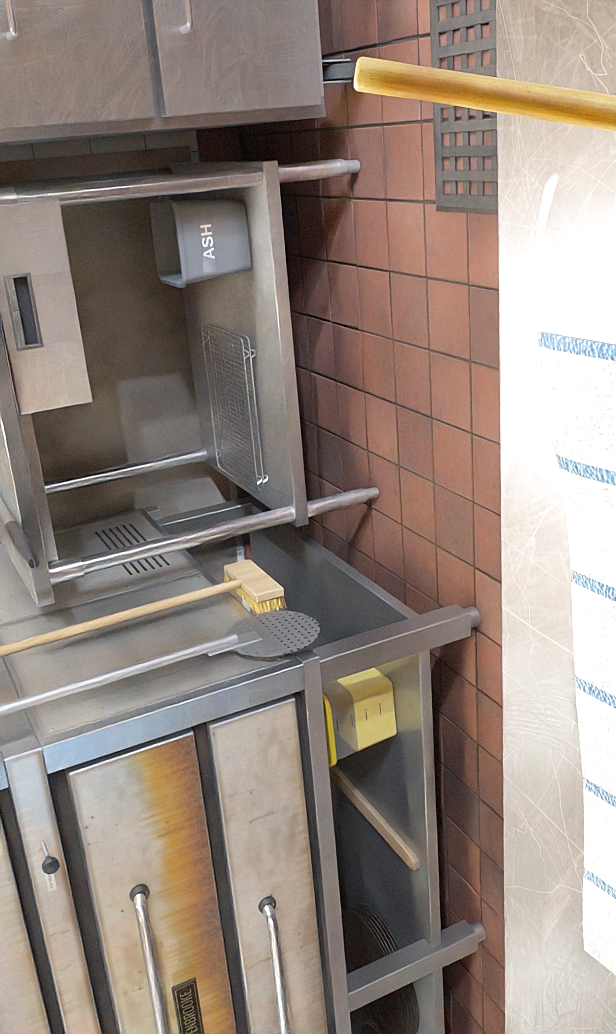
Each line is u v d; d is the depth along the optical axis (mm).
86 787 1885
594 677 428
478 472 2144
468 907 2679
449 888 2759
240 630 2131
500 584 2170
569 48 358
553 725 468
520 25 378
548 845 496
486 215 1911
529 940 536
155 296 2883
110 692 1983
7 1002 1951
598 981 483
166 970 2106
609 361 374
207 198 2521
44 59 1773
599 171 358
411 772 2426
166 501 3092
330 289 2572
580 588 422
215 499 3166
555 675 457
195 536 2381
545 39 367
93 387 2881
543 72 372
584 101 215
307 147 2506
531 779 496
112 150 2712
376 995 2490
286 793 2108
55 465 2900
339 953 2344
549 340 403
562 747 465
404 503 2478
